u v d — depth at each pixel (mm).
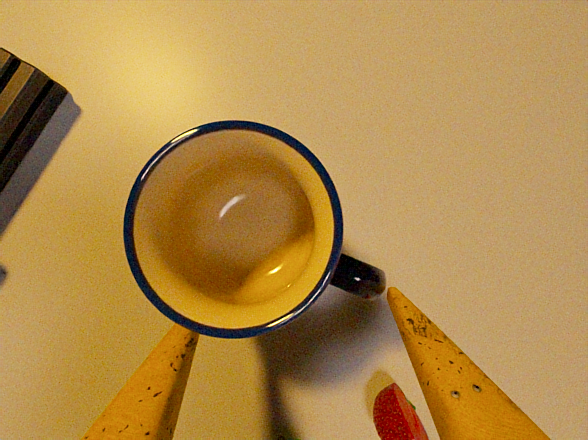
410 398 225
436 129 237
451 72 239
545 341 231
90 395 217
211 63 233
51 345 217
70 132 226
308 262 149
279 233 220
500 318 231
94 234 223
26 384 215
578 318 233
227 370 221
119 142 227
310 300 134
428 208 233
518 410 102
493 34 243
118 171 226
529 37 244
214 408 219
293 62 235
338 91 235
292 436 220
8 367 216
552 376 230
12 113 198
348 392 224
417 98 237
